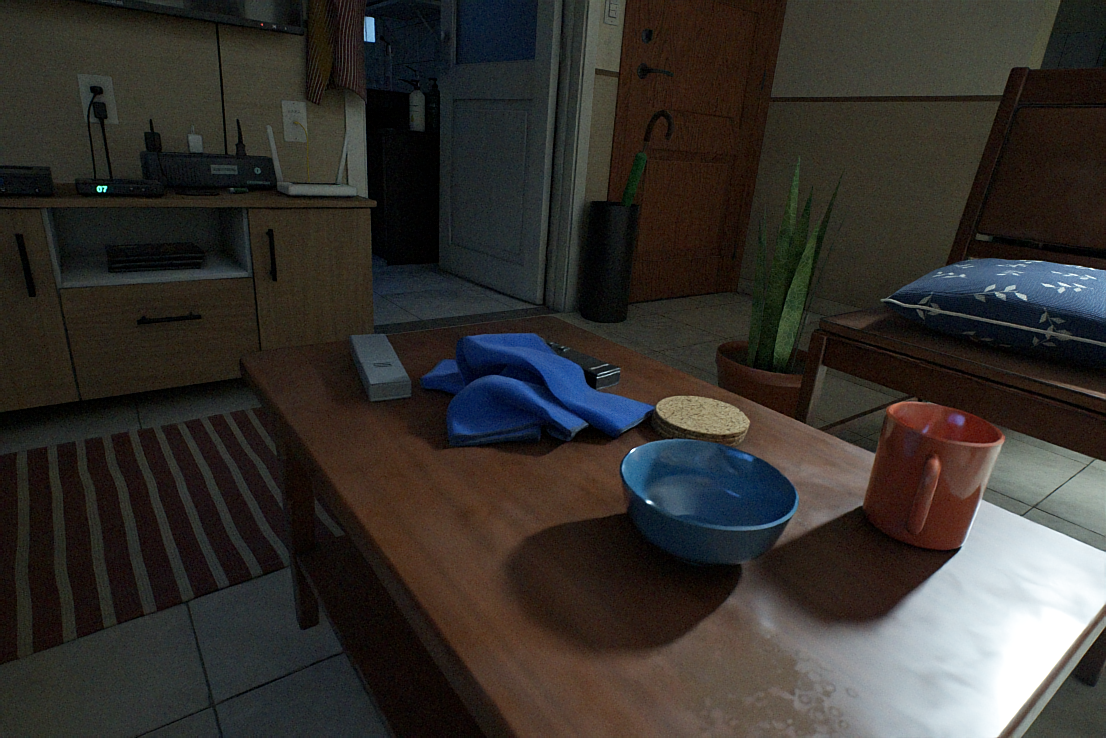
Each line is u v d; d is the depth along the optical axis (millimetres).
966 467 462
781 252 1423
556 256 2700
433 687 675
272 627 922
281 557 1058
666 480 520
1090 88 1247
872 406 1939
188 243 1637
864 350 1127
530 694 339
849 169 2836
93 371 1421
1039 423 930
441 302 2758
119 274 1455
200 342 1534
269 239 1520
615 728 323
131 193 1379
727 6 2765
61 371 1385
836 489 575
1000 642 402
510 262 2901
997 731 338
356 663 698
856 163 2807
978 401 991
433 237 3523
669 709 336
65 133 1580
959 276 1058
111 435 1411
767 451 639
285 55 1811
